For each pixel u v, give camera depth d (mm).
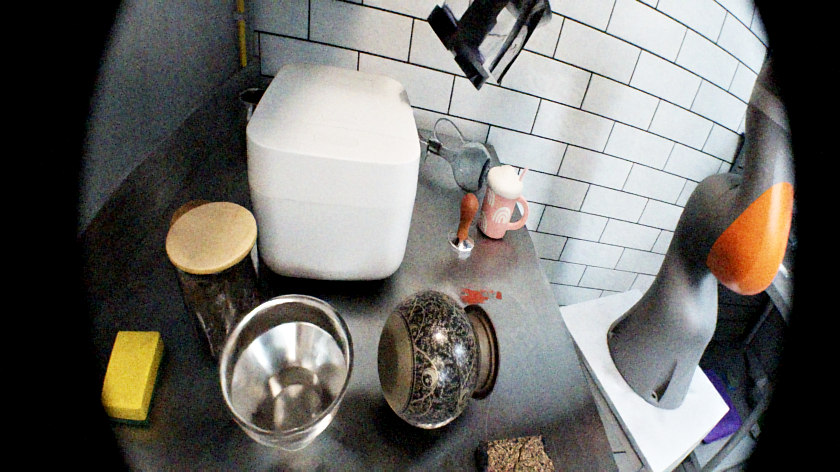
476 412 436
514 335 544
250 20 839
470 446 402
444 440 400
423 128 1062
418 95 1011
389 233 478
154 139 512
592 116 1086
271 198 413
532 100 1046
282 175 401
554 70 1004
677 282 690
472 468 383
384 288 550
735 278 557
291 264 470
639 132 1126
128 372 317
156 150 502
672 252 715
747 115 540
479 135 1089
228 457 325
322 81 557
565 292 1482
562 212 1267
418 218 710
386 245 488
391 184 439
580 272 1429
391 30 916
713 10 925
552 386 490
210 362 391
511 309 585
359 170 417
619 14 931
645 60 1003
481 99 1032
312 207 426
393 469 363
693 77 1036
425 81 993
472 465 386
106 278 399
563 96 1047
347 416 393
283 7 859
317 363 388
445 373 338
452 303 384
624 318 826
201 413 347
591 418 464
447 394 339
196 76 624
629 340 774
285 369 383
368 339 475
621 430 692
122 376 311
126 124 435
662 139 1145
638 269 1456
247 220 392
